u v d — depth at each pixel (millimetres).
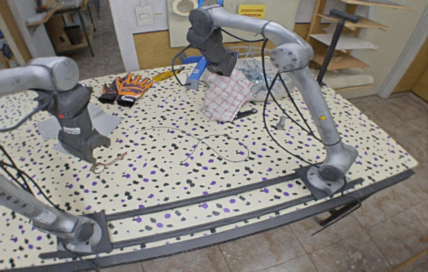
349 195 665
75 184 681
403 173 721
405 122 2173
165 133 849
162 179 706
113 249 535
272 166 747
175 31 1199
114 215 596
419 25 1732
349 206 1124
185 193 672
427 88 2281
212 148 795
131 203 643
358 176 714
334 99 1024
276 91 1014
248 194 672
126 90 970
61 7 2473
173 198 659
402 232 1323
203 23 523
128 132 850
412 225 1354
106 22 4381
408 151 1874
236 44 1398
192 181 703
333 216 1269
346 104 1000
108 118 902
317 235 1352
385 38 1806
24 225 567
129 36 1165
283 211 630
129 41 1190
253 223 607
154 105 966
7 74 270
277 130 868
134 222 600
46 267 488
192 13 520
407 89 2463
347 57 1527
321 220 1429
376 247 1262
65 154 767
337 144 557
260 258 1255
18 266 477
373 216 1430
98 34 3833
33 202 350
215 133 852
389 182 696
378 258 1206
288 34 458
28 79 303
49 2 2616
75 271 517
